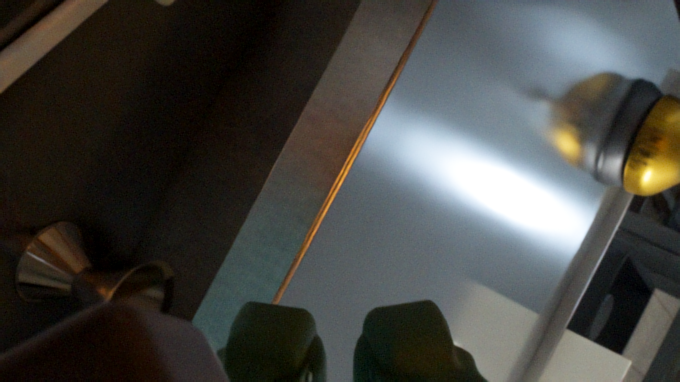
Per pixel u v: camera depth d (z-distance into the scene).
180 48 0.720
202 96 0.760
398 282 0.702
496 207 0.790
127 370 0.091
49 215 0.684
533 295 0.945
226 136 0.764
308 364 0.234
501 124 0.735
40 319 0.717
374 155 0.606
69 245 0.688
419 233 0.698
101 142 0.695
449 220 0.729
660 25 0.927
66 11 0.614
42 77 0.633
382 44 0.597
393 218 0.658
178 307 0.747
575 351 1.012
